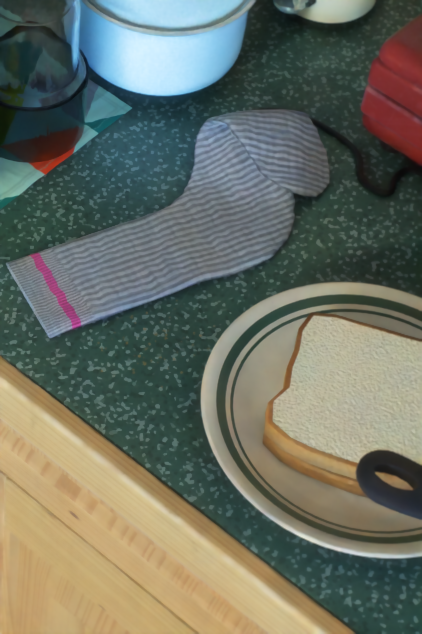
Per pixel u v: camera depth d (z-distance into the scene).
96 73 1.191
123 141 1.146
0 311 1.039
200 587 1.072
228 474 0.939
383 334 0.994
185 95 1.180
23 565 1.267
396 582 0.922
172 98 1.177
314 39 1.227
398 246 1.091
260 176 1.113
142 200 1.109
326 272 1.073
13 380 1.003
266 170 1.103
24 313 1.039
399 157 1.147
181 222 1.090
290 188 1.102
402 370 0.977
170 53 1.118
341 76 1.201
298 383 0.967
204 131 1.129
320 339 0.989
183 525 0.941
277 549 0.932
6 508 1.208
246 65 1.204
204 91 1.184
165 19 1.102
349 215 1.108
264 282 1.065
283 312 1.025
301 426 0.947
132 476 0.960
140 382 1.007
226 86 1.188
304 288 1.035
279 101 1.180
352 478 0.940
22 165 1.124
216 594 1.065
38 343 1.024
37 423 0.999
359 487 0.941
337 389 0.966
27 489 1.163
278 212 1.101
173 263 1.065
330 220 1.104
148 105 1.171
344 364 0.978
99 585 1.168
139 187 1.117
